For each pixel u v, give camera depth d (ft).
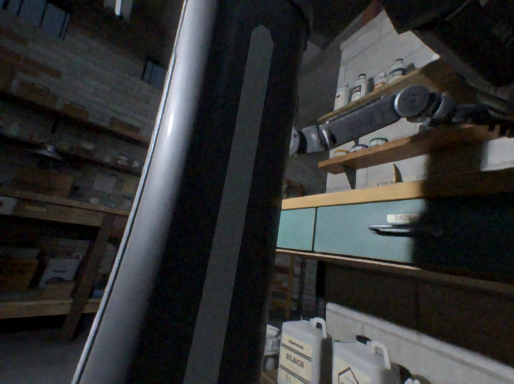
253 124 0.610
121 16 8.345
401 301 3.640
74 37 8.443
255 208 0.581
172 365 0.460
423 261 1.597
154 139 0.676
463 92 3.760
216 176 0.546
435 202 1.629
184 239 0.498
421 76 3.696
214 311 0.503
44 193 6.362
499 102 1.335
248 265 0.552
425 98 1.916
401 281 3.695
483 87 1.299
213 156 0.549
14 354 5.134
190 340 0.478
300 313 11.701
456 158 3.574
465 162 3.486
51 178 6.458
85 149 7.645
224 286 0.519
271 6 0.688
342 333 4.209
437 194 1.599
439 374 3.200
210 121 0.561
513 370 2.807
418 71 3.629
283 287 11.887
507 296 2.922
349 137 2.040
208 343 0.491
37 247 7.338
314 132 2.062
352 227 2.035
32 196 5.565
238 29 0.628
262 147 0.615
